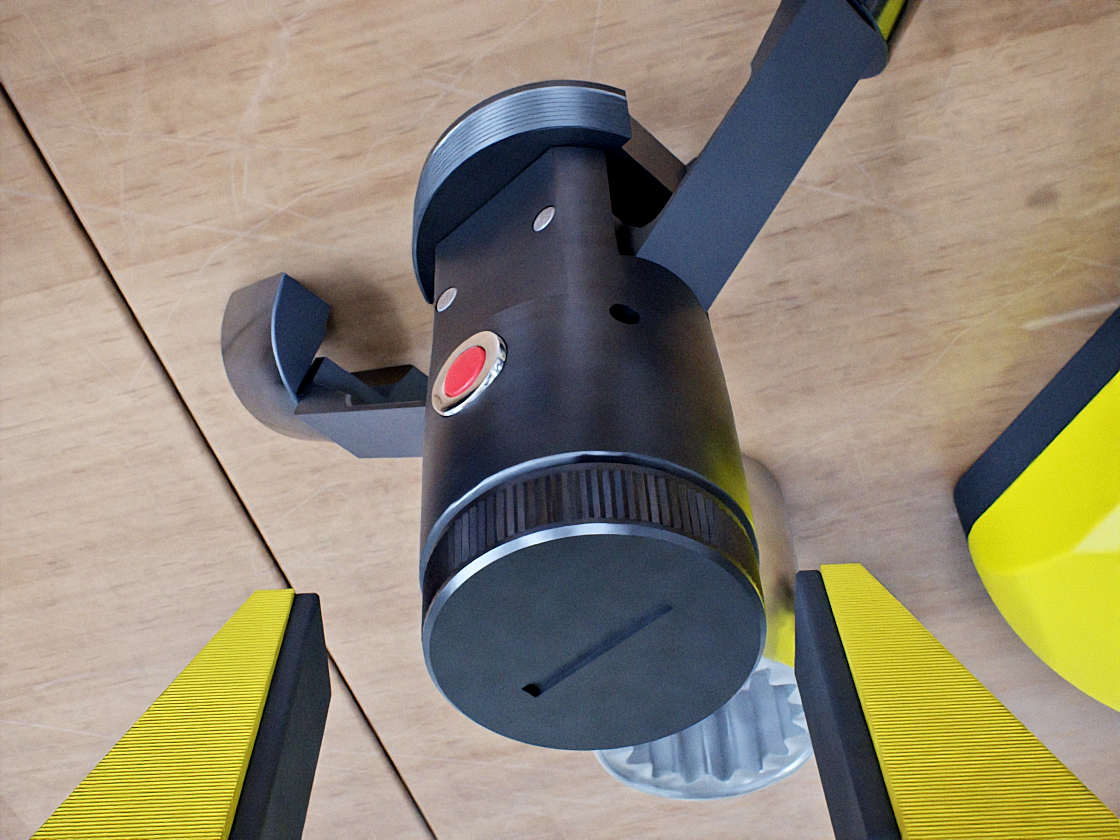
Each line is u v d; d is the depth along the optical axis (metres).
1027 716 0.315
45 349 0.245
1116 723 0.317
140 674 0.296
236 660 0.117
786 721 0.246
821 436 0.263
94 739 0.308
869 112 0.223
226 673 0.116
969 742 0.104
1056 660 0.264
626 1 0.211
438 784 0.321
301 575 0.280
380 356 0.248
